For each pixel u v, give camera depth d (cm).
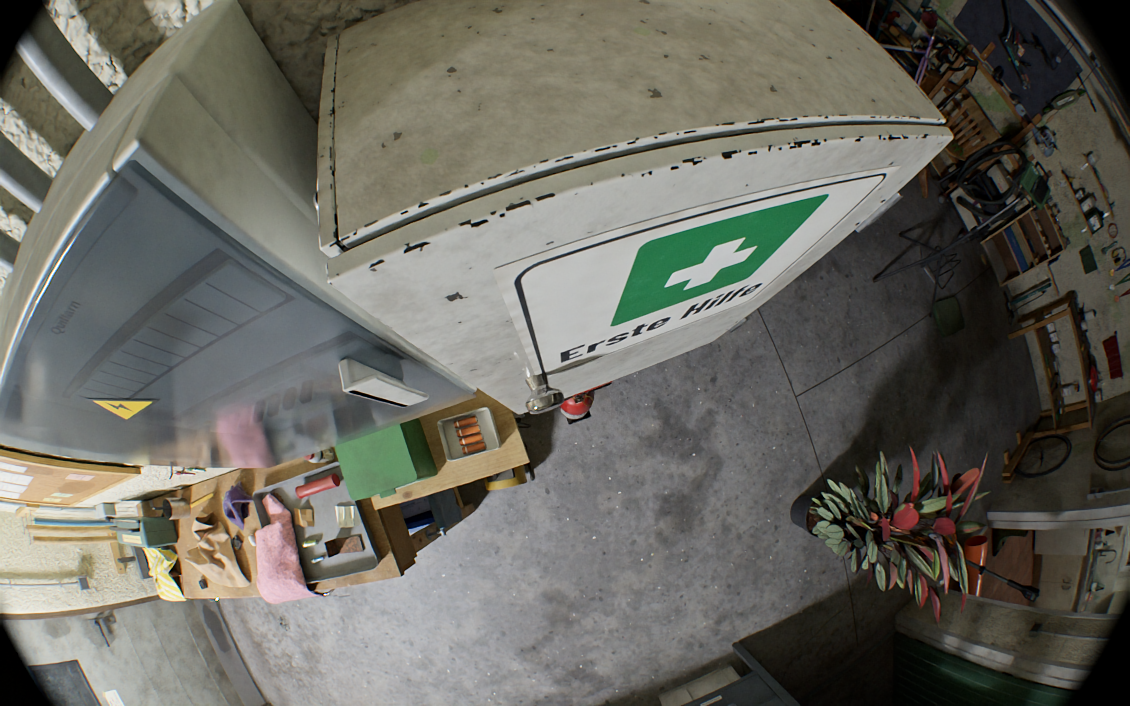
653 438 171.0
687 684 136.4
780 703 86.2
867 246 196.3
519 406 41.3
